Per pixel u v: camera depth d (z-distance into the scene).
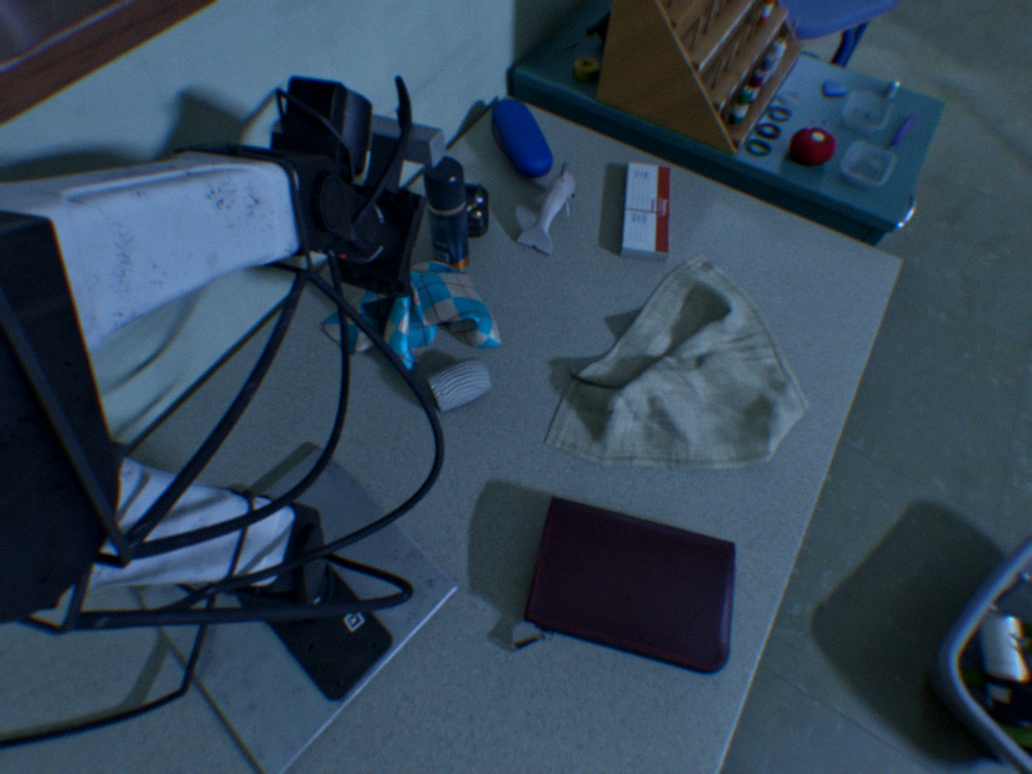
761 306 0.715
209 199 0.266
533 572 0.546
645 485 0.592
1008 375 1.565
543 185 0.813
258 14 0.499
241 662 0.490
